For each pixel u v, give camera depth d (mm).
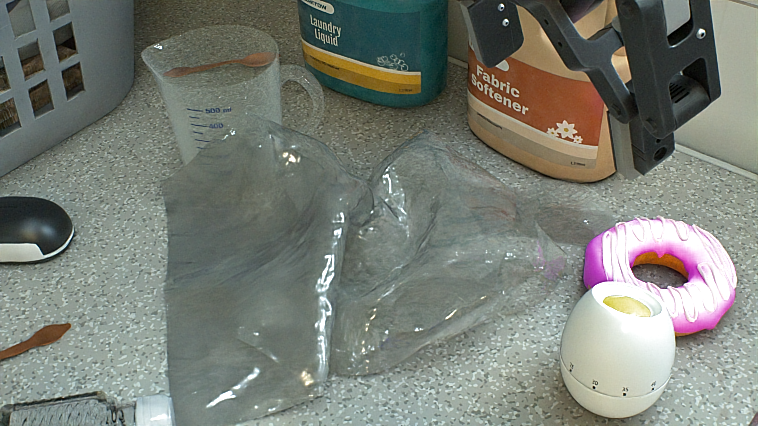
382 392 590
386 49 796
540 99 708
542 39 677
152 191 761
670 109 289
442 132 807
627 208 718
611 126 328
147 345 630
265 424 575
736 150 747
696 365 596
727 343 609
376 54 803
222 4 1010
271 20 978
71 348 631
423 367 605
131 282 678
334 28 812
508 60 712
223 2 1014
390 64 804
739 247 679
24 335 642
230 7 1004
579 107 693
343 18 798
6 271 694
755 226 696
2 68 855
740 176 743
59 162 798
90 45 788
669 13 266
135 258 698
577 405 576
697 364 597
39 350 631
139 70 910
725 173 747
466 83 866
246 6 1004
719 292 602
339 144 800
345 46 817
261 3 1008
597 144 713
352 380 599
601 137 709
